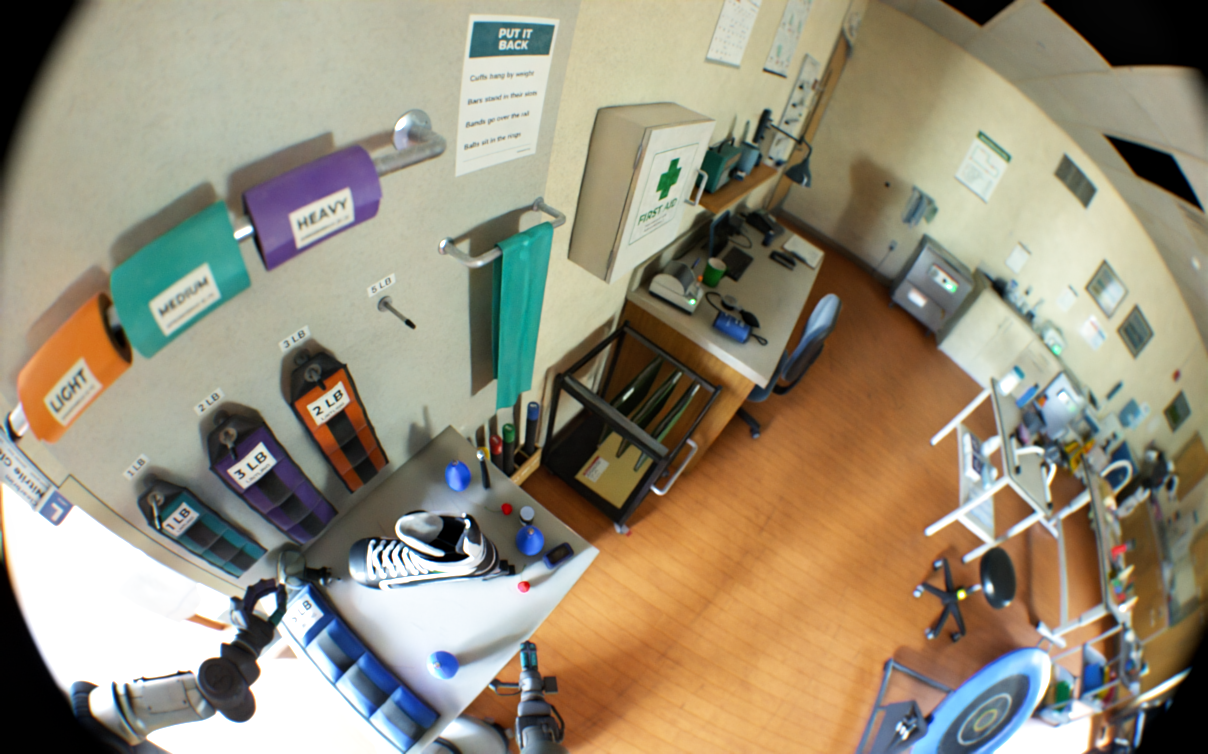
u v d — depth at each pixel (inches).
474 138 19.94
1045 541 77.93
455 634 23.68
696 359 58.43
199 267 7.36
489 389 38.78
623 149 29.27
